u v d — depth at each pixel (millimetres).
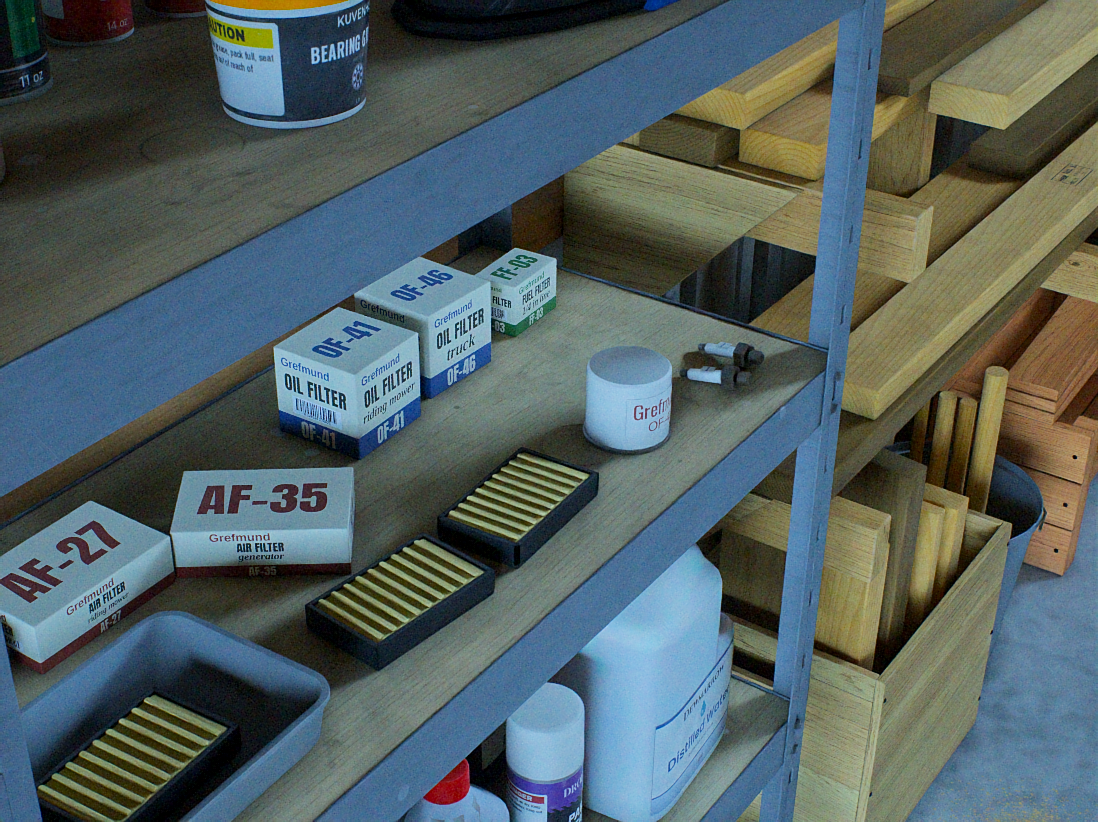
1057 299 3148
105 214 818
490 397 1419
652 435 1343
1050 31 1957
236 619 1160
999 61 1864
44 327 719
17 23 928
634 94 1043
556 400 1416
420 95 960
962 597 2144
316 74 899
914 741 2166
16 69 938
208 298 776
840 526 1805
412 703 1087
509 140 943
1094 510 2917
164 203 830
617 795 1530
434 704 1087
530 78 985
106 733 1022
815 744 2073
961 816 2282
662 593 1454
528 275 1504
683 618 1451
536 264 1523
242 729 1061
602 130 1024
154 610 1167
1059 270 2398
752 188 1672
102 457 1390
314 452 1343
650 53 1044
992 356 2901
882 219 1616
